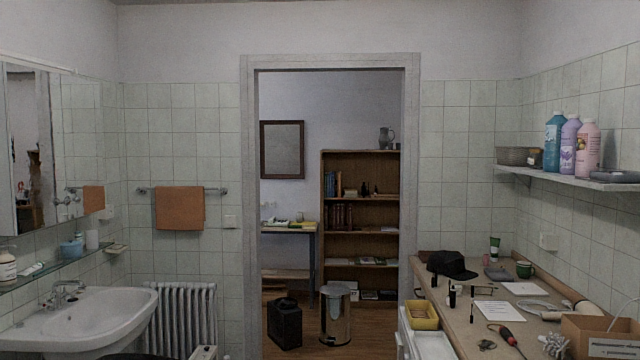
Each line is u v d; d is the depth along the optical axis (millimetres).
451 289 1791
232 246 2680
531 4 2322
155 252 2717
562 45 1989
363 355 3173
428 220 2584
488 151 2523
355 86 4128
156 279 2734
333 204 4070
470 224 2570
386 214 4209
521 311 1766
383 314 3906
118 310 2190
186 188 2588
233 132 2611
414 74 2498
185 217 2602
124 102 2638
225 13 2548
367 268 4273
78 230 2224
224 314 2726
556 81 2042
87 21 2295
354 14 2500
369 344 3342
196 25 2566
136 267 2735
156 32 2586
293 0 2498
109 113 2512
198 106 2610
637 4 1481
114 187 2571
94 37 2360
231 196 2650
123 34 2600
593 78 1739
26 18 1855
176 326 2617
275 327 3451
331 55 2519
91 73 2333
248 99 2575
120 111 2636
